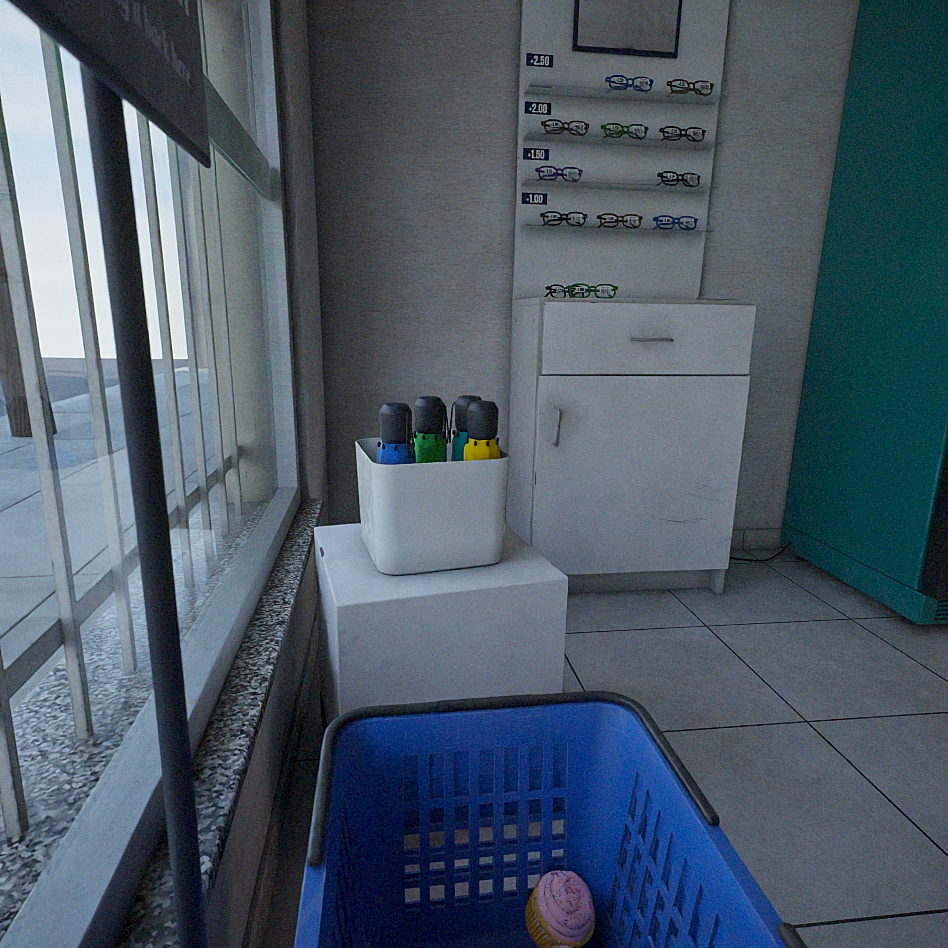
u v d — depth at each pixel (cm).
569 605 179.7
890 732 127.7
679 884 51.1
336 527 116.8
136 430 31.2
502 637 95.1
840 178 191.0
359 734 59.8
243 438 144.9
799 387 215.8
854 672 148.8
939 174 158.2
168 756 35.5
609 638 161.8
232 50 127.3
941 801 110.0
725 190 196.9
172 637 34.2
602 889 63.9
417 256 188.5
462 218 187.9
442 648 92.4
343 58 174.1
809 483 206.2
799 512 211.3
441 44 176.6
